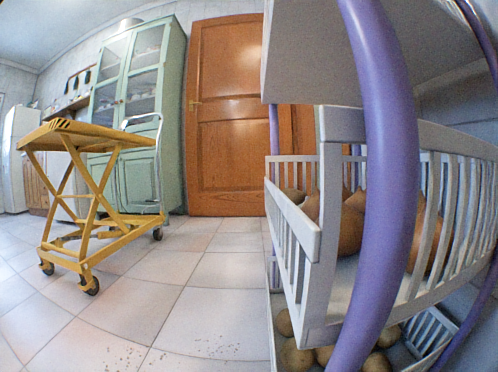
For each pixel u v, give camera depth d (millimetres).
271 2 123
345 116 67
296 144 1590
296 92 358
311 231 74
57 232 1014
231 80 1524
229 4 1538
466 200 69
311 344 80
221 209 1663
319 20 135
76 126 427
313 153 1595
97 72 1225
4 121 1023
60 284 455
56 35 1098
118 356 262
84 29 1384
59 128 353
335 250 73
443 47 98
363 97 59
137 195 1355
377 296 55
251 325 450
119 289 554
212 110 1566
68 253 466
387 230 53
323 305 77
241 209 1650
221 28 1456
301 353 235
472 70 97
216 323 456
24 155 1235
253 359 327
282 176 1591
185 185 1797
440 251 74
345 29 142
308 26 149
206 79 1537
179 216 1715
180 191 1707
